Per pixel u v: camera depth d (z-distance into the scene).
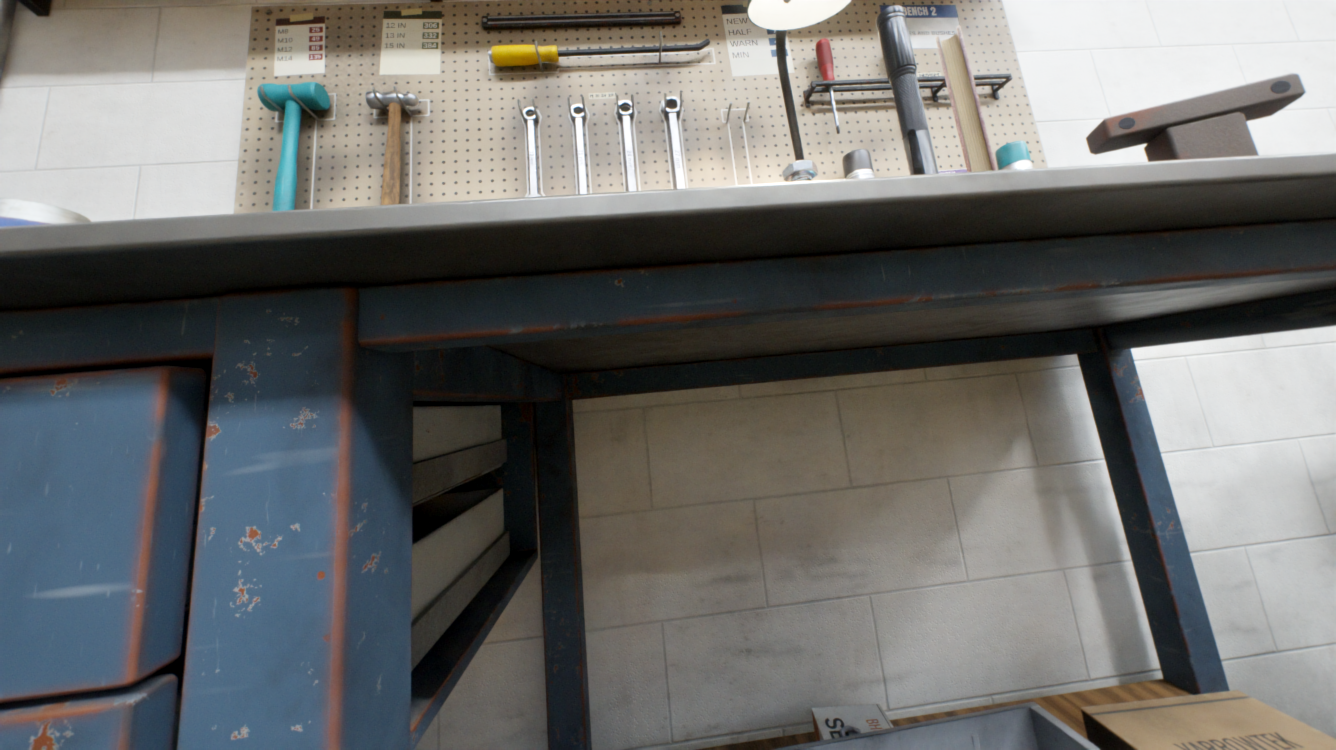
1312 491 0.951
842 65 1.062
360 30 1.004
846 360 0.843
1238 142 0.316
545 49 0.978
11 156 0.924
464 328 0.204
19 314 0.194
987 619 0.864
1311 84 1.159
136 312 0.197
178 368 0.185
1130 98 1.117
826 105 1.038
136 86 0.969
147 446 0.173
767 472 0.892
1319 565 0.922
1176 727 0.597
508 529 0.723
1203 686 0.761
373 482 0.203
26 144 0.930
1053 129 1.086
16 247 0.146
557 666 0.710
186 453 0.184
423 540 0.415
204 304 0.199
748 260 0.220
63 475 0.169
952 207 0.179
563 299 0.209
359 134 0.957
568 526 0.750
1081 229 0.224
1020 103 1.071
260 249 0.158
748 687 0.818
